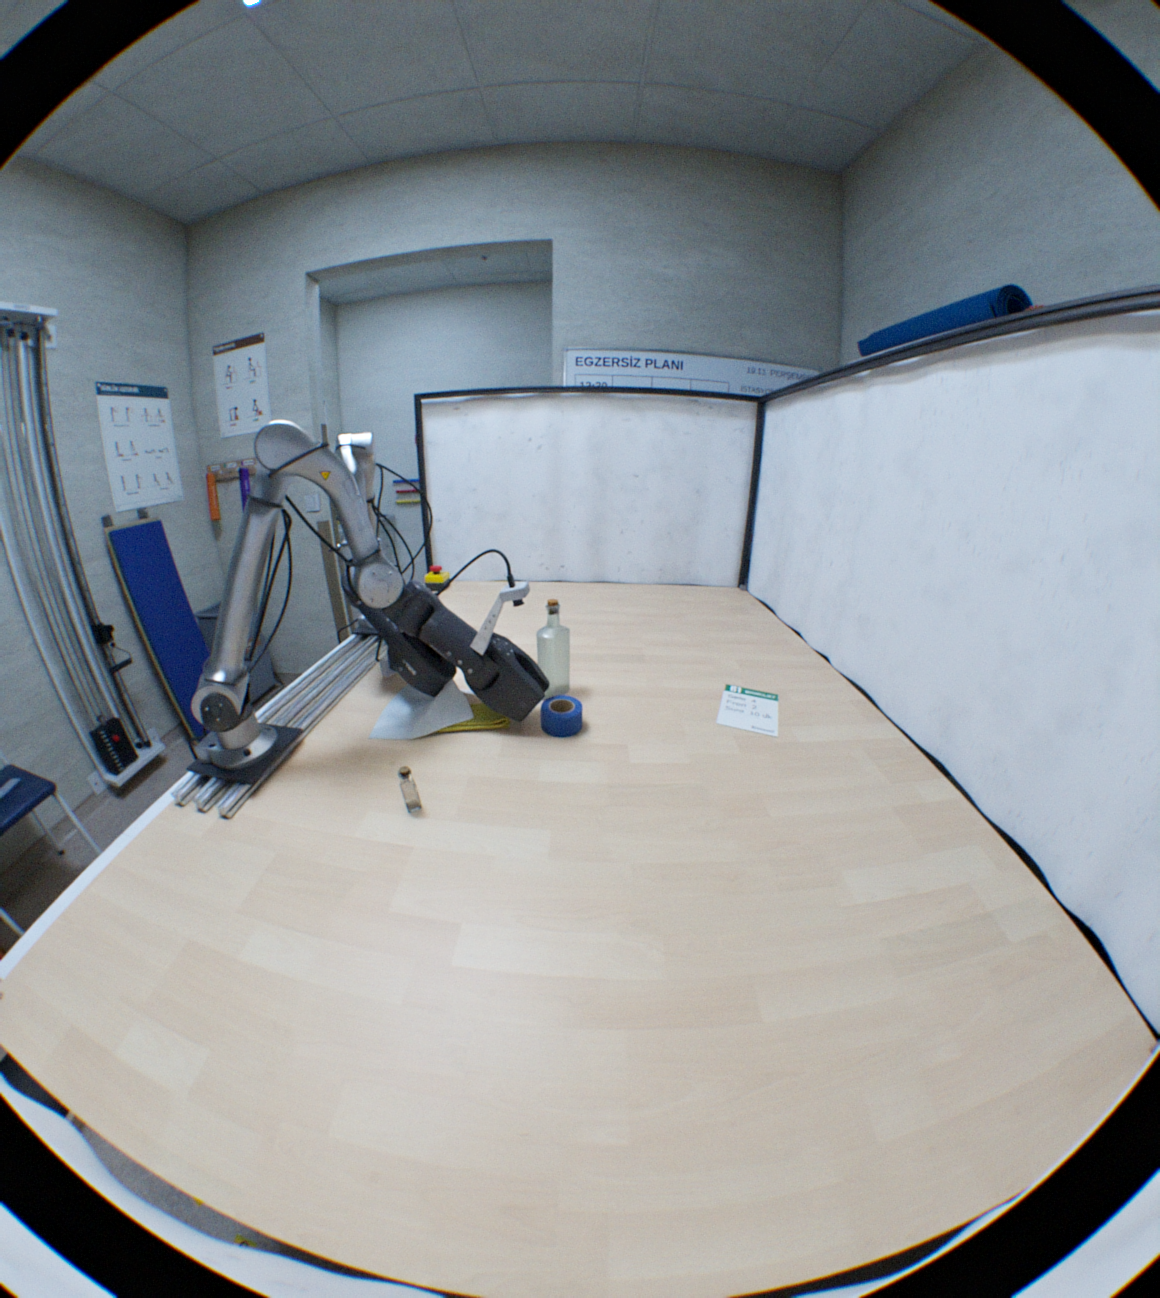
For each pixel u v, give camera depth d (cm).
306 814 46.1
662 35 65.1
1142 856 19.5
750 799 50.0
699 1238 11.8
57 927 23.9
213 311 148.8
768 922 33.9
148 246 112.2
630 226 137.0
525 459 131.7
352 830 44.6
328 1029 24.1
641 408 123.3
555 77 86.3
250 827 42.9
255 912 32.8
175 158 82.9
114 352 115.4
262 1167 13.4
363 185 128.5
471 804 50.0
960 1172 10.4
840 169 113.7
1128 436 22.2
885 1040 21.6
